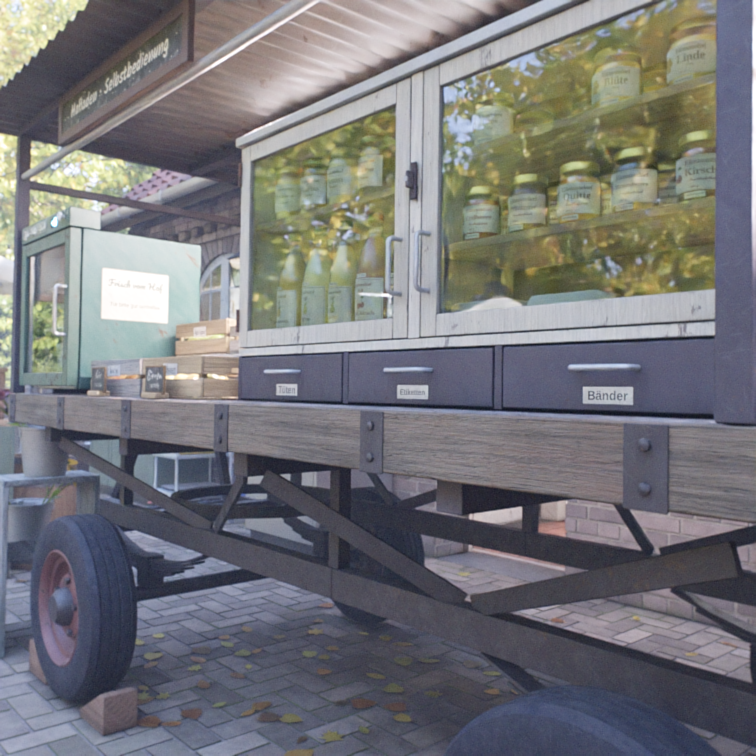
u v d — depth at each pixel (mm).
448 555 4866
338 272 1741
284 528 4845
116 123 2255
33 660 2745
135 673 2769
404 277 1503
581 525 3976
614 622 3494
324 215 1723
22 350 2834
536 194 1341
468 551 4970
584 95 1414
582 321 1194
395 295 1498
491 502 1277
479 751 1144
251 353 1920
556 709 1073
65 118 2478
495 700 2583
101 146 3107
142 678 2723
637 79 1216
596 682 1343
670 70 1151
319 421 1436
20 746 2199
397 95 1532
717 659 3027
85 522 2500
